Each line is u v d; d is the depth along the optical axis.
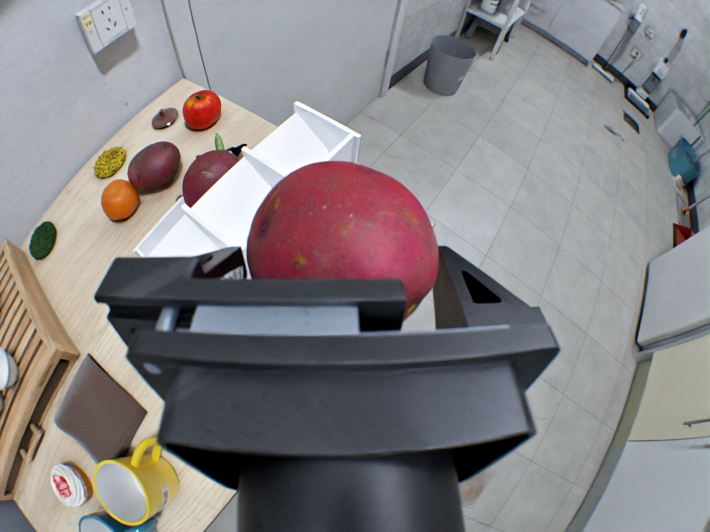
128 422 0.318
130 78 0.443
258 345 0.067
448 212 1.336
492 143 1.525
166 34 0.442
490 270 1.260
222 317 0.075
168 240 0.224
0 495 0.161
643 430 0.831
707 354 0.682
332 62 1.009
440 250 0.135
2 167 0.278
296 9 0.682
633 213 1.518
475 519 0.898
